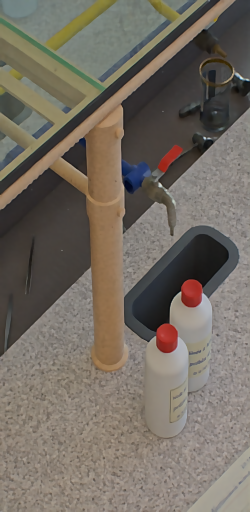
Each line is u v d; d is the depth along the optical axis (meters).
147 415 1.760
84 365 1.864
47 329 1.917
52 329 1.917
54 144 1.488
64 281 2.131
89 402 1.814
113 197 1.641
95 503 1.691
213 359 1.866
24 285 2.126
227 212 2.093
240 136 2.233
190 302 1.723
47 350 1.887
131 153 2.365
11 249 2.189
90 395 1.824
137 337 1.901
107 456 1.746
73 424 1.787
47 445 1.762
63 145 1.503
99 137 1.564
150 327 2.036
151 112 2.451
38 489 1.710
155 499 1.694
